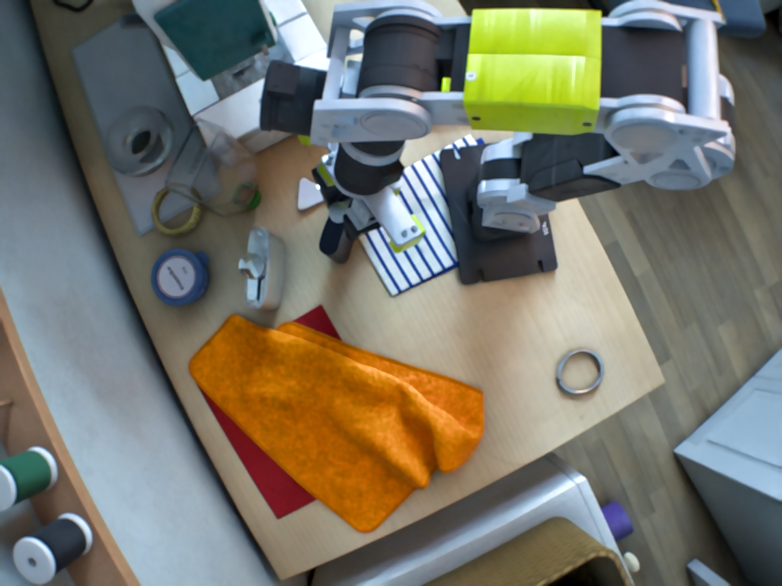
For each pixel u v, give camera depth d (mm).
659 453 1330
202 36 397
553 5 1387
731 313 1347
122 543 382
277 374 597
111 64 619
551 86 244
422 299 608
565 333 607
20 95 543
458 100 263
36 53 631
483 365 605
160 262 580
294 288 609
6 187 448
